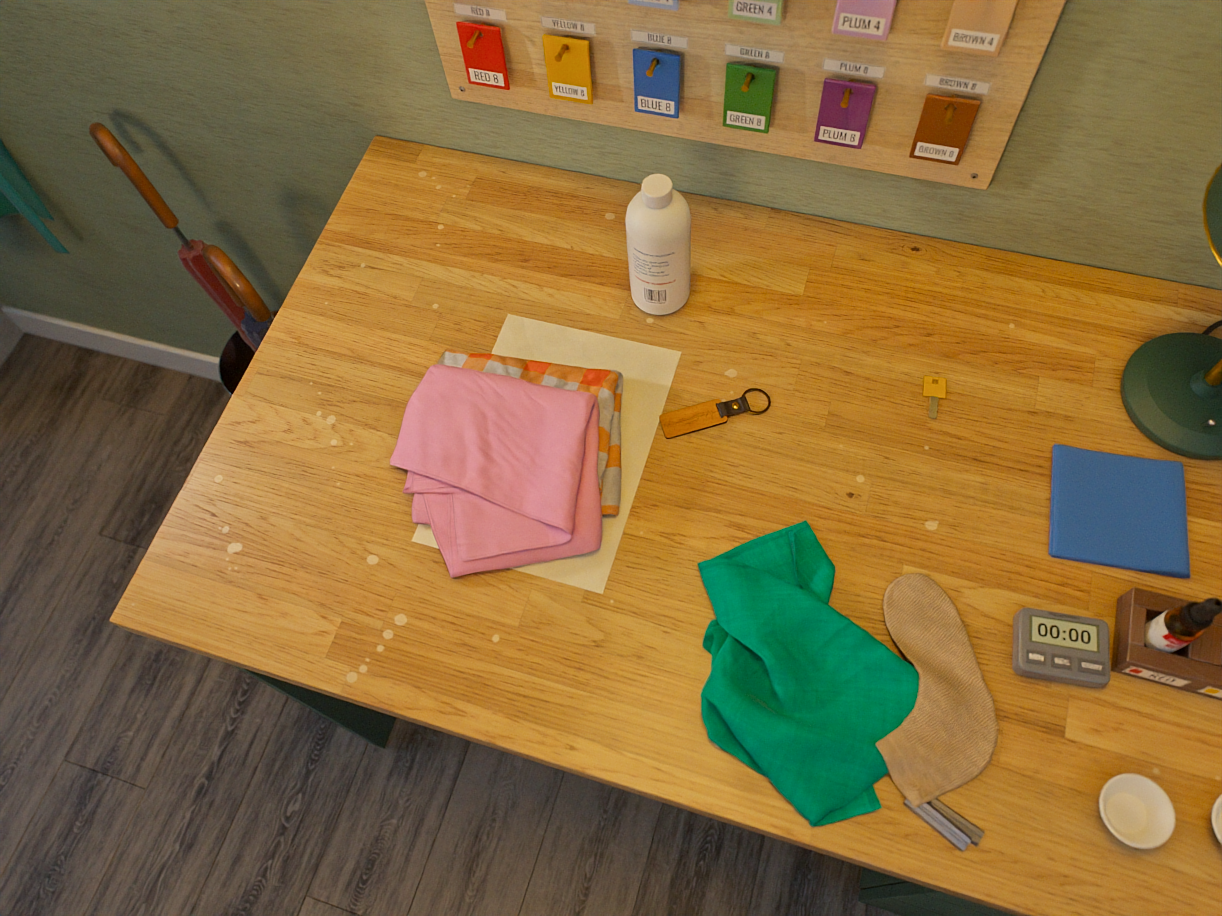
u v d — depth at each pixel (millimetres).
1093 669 833
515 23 974
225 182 1441
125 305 1979
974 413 978
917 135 923
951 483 946
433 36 1048
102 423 2144
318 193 1391
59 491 2074
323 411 1044
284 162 1347
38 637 1926
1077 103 876
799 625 869
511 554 932
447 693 893
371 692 899
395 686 900
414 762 1752
